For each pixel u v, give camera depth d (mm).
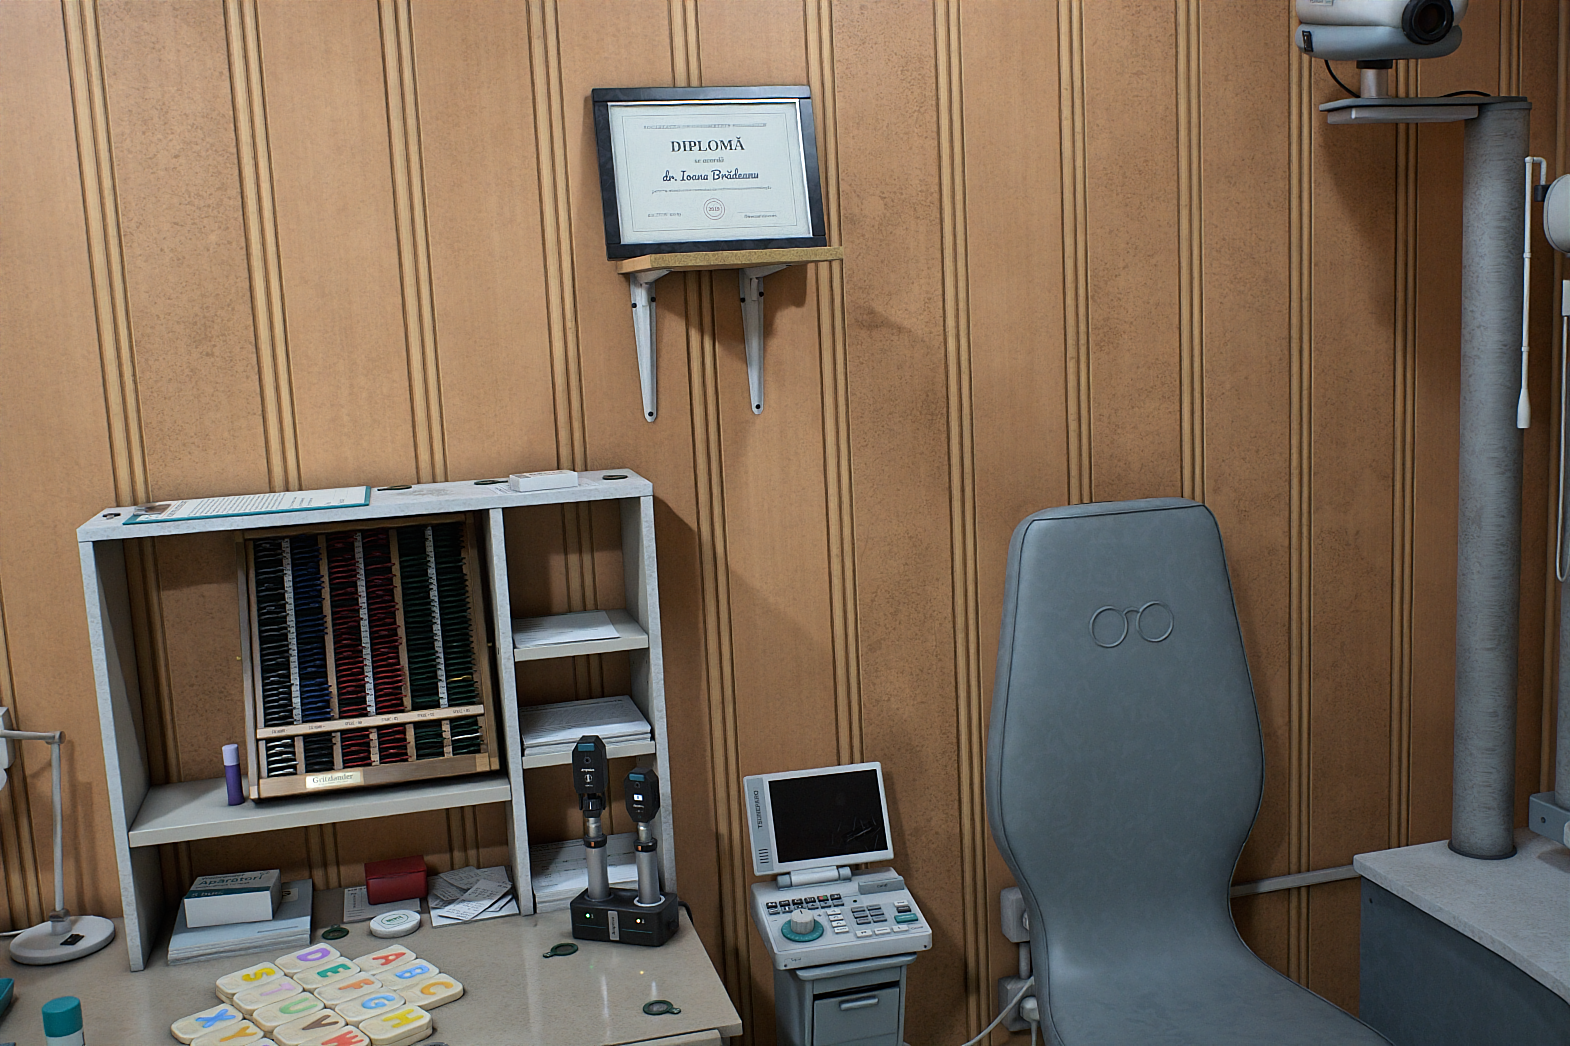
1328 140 2640
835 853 2439
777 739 2525
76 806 2254
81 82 2128
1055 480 2592
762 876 2550
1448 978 2371
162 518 2021
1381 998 2547
